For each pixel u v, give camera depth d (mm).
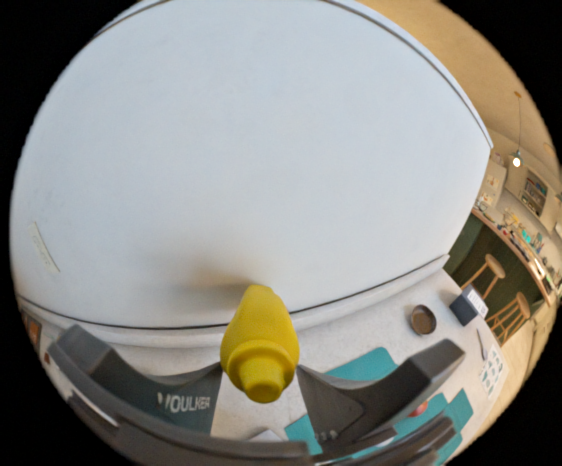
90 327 175
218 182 155
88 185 93
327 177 188
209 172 146
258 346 84
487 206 1006
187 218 165
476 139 221
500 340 542
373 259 327
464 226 1138
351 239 265
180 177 138
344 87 127
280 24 71
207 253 199
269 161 159
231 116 122
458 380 180
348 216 233
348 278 337
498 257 834
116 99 64
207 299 250
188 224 169
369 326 377
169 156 123
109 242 139
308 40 88
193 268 205
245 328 102
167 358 256
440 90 134
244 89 110
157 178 130
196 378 56
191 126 115
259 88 113
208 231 182
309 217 214
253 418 191
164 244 172
